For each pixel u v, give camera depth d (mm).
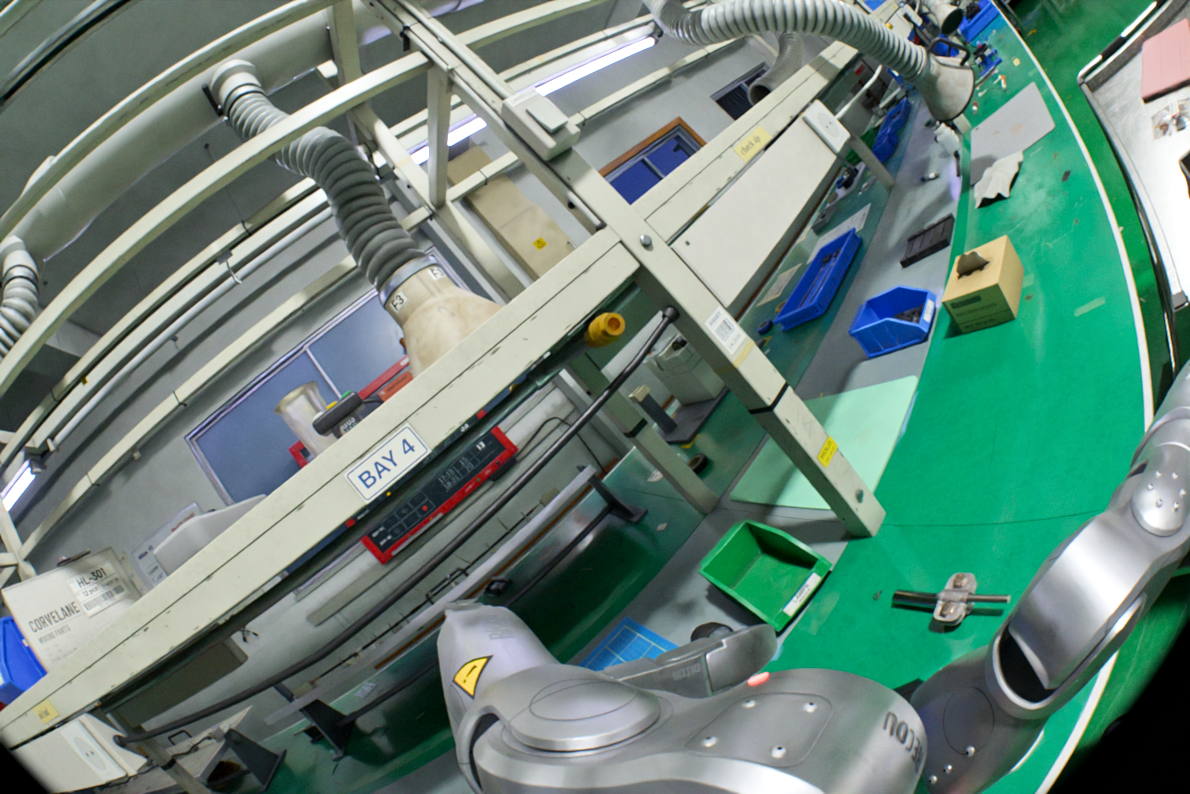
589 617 670
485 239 3144
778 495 608
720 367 434
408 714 618
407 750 477
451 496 2590
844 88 1482
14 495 459
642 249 437
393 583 2336
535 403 3038
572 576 876
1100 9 975
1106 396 175
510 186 3560
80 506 1714
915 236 853
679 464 760
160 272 2350
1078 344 252
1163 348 306
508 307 384
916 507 351
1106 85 323
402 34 501
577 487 816
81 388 681
